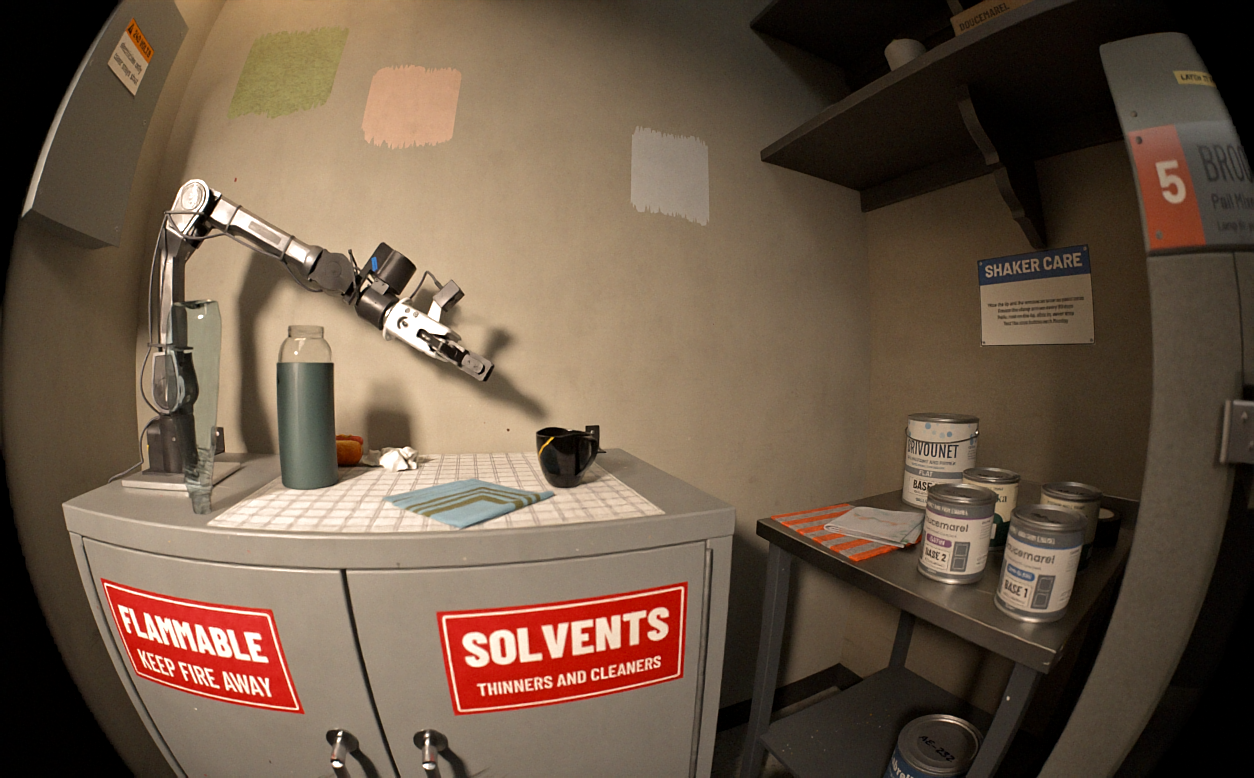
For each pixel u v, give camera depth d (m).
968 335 0.955
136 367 0.583
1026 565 0.392
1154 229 0.205
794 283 1.153
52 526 0.240
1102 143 0.551
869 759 0.699
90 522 0.250
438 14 0.796
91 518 0.252
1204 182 0.140
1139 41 0.187
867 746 0.741
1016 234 0.808
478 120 0.852
